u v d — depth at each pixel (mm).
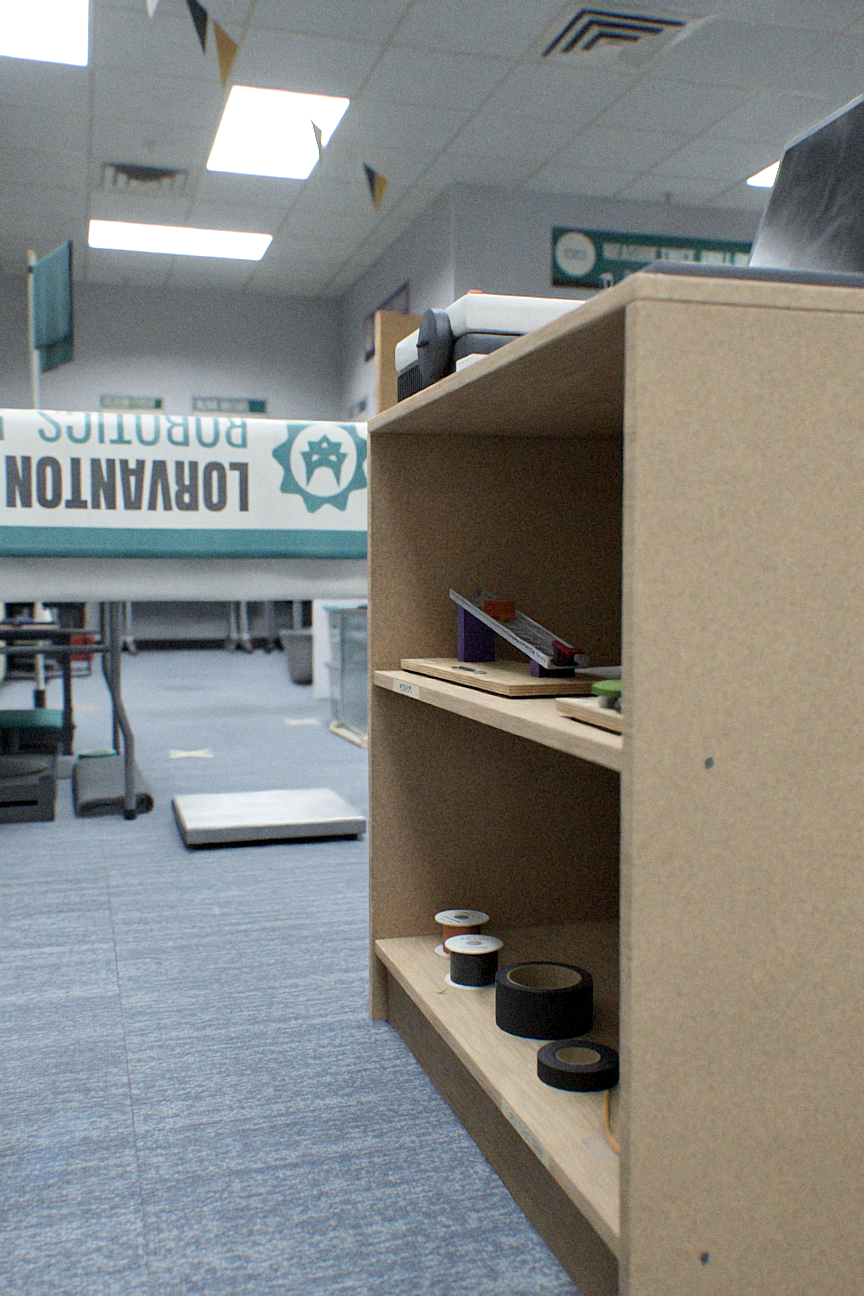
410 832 1627
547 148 6574
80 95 5876
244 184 7170
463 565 1627
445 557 1619
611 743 898
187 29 5171
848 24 5146
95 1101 1384
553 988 1281
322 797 2966
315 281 9489
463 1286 1024
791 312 865
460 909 1653
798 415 871
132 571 2690
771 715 879
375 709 1603
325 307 10069
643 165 6850
